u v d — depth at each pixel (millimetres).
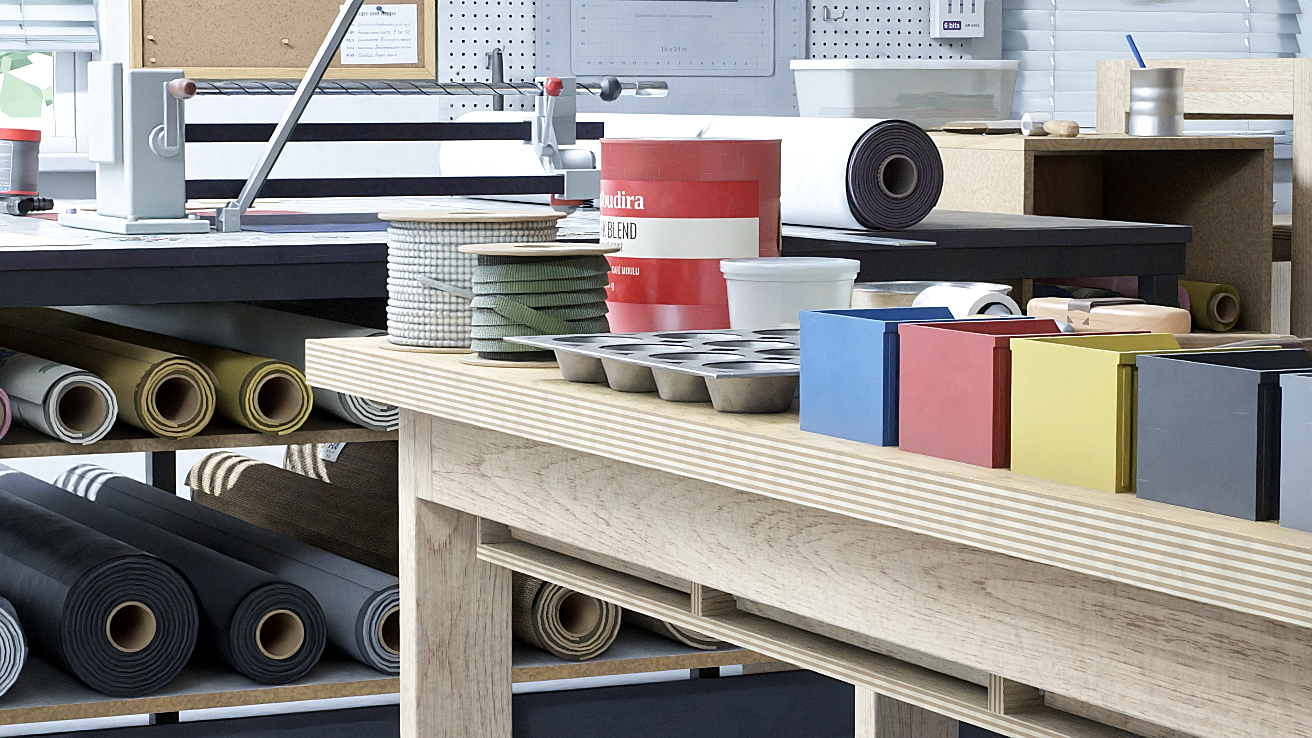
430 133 4424
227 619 3873
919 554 1991
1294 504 1605
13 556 4016
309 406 3874
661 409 2196
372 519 4564
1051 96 7192
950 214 4725
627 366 2309
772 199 2765
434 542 2755
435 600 2760
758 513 2181
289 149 6402
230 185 4193
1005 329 1975
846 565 2074
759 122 4454
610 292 2767
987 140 4934
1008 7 7110
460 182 4329
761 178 2747
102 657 3786
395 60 6469
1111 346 1860
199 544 4493
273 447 6436
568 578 2564
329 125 4361
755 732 4207
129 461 6312
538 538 2674
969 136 5021
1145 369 1717
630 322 2749
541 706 4074
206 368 3827
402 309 2678
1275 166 7414
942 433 1907
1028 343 1820
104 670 3788
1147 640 1773
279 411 3905
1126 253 4344
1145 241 4349
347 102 6446
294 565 4183
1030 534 1764
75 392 3861
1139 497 1726
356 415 3895
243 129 4310
